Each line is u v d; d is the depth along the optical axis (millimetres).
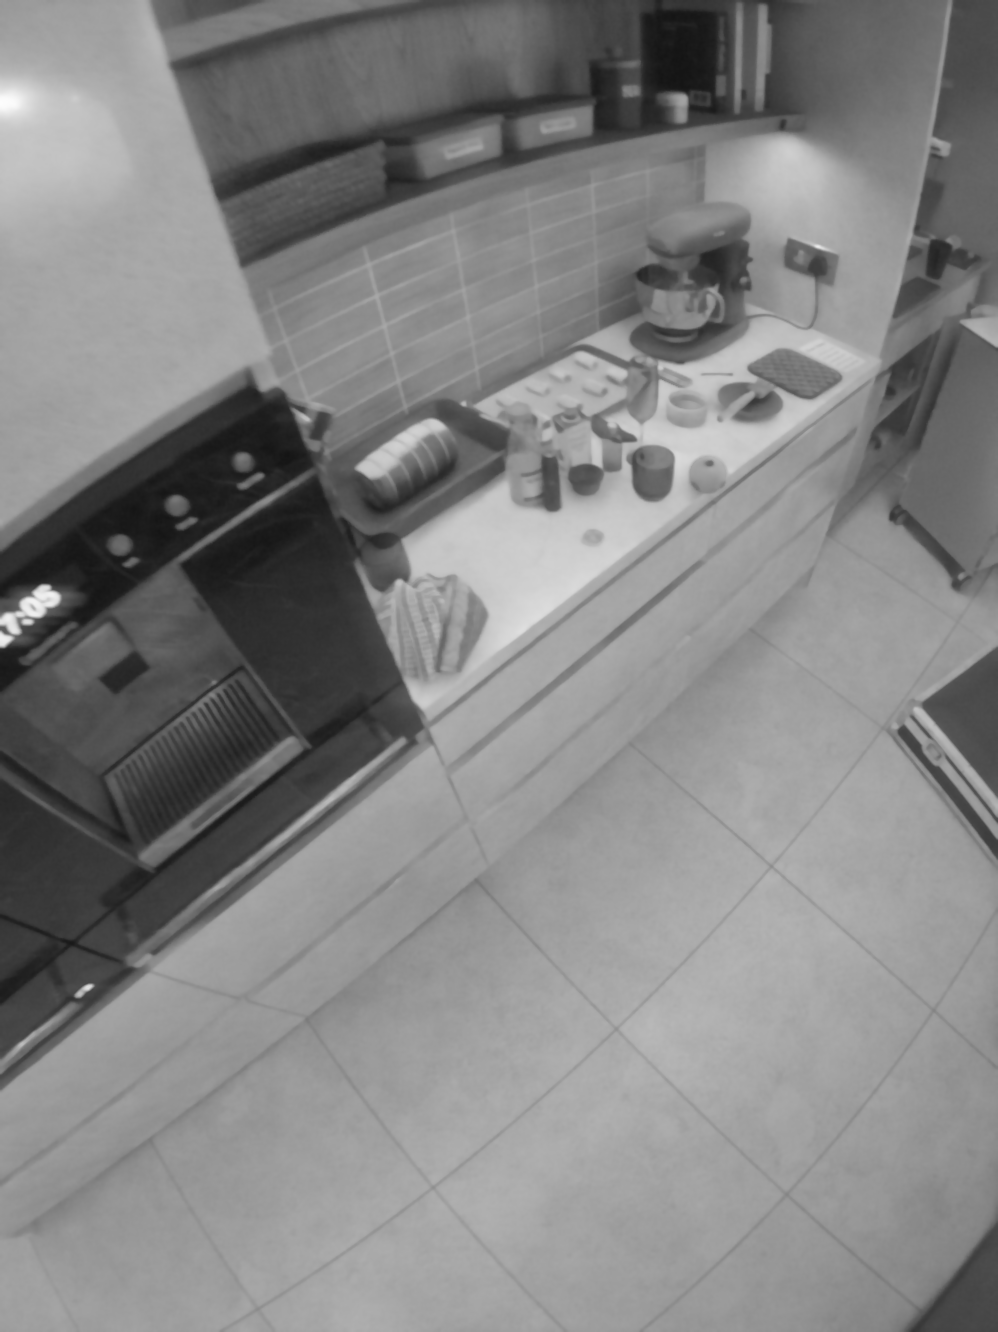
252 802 819
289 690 744
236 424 498
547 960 1570
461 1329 1072
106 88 261
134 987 872
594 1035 1452
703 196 1416
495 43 839
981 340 1516
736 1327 1000
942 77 1483
